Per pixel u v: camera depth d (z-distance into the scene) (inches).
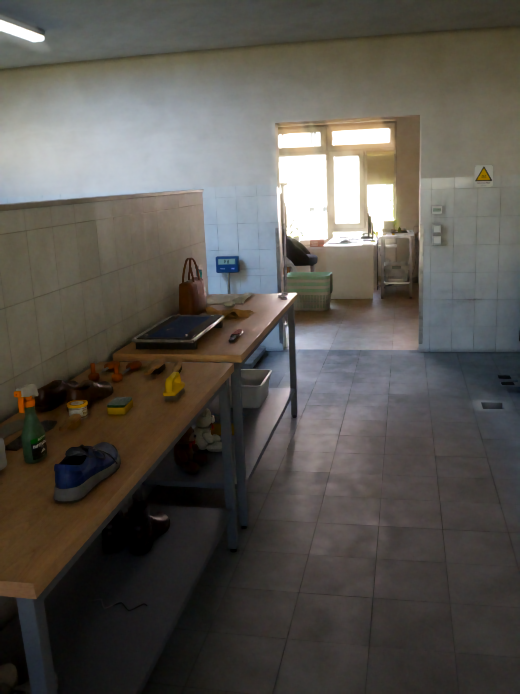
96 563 105.53
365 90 239.10
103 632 88.84
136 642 86.62
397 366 239.44
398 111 238.65
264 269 261.75
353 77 238.83
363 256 368.33
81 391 94.82
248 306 169.51
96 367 118.33
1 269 92.86
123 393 102.73
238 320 152.97
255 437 155.04
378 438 174.60
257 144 250.94
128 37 219.15
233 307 169.08
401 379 224.02
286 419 191.55
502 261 243.93
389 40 233.61
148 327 147.05
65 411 95.54
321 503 141.04
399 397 206.00
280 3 185.55
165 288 157.38
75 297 114.14
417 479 150.02
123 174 263.60
